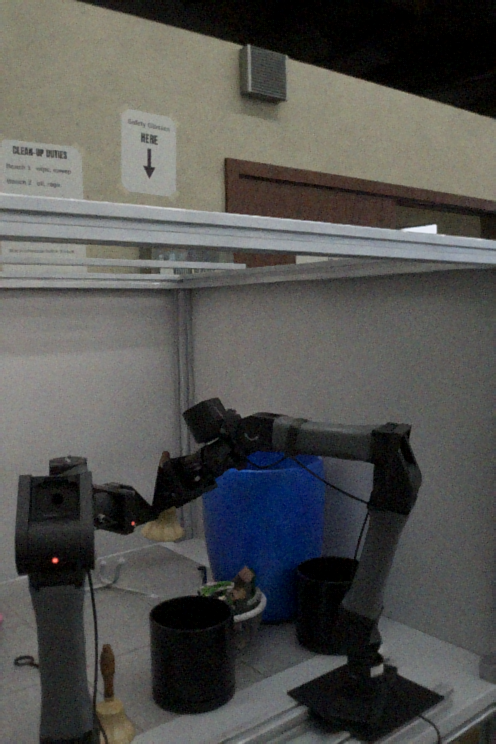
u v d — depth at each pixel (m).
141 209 0.718
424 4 6.378
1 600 1.653
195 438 1.196
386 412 1.498
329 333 1.616
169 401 2.071
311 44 8.569
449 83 7.523
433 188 3.334
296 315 1.700
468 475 1.346
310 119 2.814
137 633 1.475
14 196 0.633
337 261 1.526
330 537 1.660
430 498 1.421
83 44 2.191
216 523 1.490
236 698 1.215
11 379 1.763
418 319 1.415
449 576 1.396
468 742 2.381
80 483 0.819
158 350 2.036
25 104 2.089
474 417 1.327
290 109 2.745
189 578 1.784
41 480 0.828
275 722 1.072
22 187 2.100
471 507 1.345
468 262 1.096
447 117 3.374
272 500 1.437
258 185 2.667
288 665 1.328
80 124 2.204
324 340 1.631
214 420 1.176
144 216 0.721
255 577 1.383
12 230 0.634
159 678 1.179
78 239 0.677
